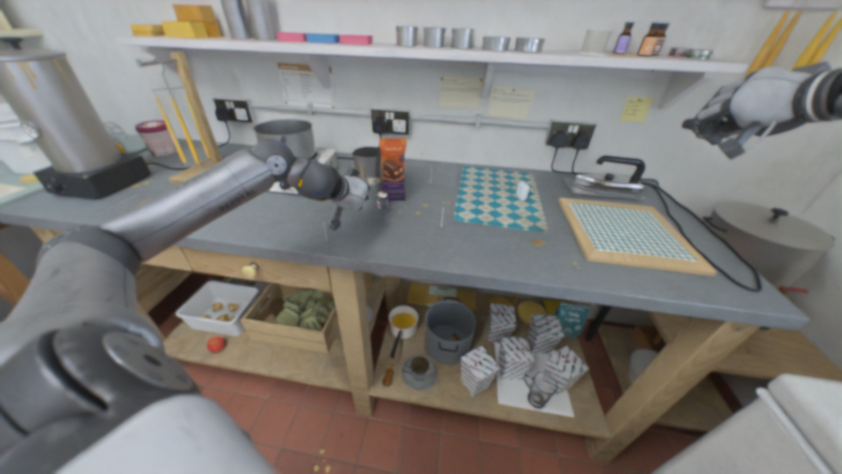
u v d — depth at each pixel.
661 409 0.891
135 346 0.207
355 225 0.819
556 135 1.023
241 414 1.243
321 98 1.147
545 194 0.996
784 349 0.968
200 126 1.005
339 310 0.873
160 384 0.186
